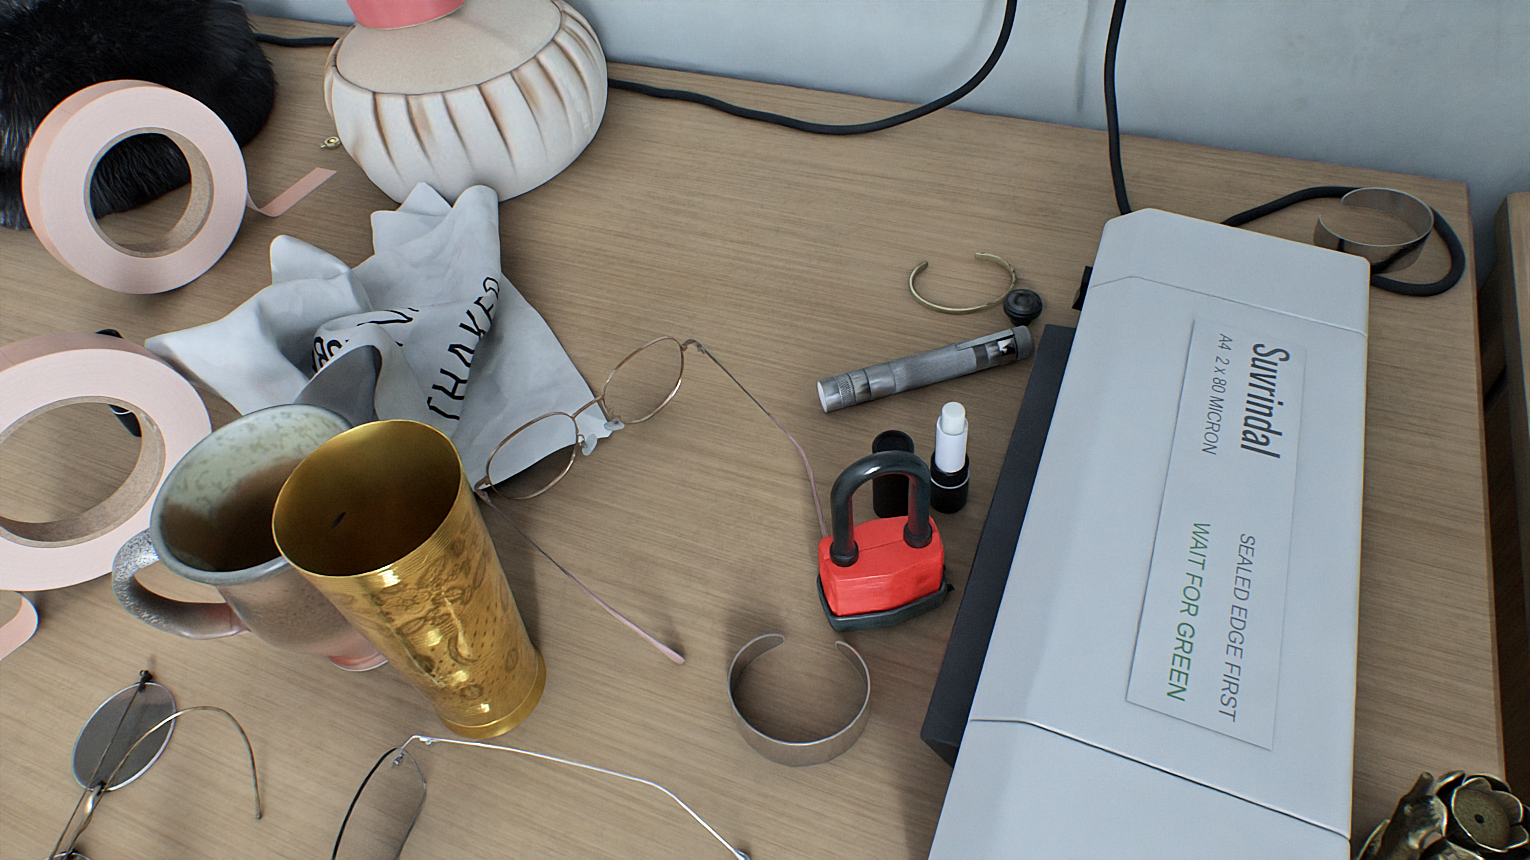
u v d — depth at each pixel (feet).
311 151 2.546
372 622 1.195
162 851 1.422
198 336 1.680
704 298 2.051
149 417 1.665
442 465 1.293
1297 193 2.053
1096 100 2.316
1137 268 1.637
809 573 1.615
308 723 1.529
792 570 1.622
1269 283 1.609
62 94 2.229
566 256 2.179
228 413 1.973
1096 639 1.234
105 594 1.720
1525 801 3.111
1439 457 1.638
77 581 1.696
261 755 1.502
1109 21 2.172
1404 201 1.960
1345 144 2.169
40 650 1.660
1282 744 1.148
